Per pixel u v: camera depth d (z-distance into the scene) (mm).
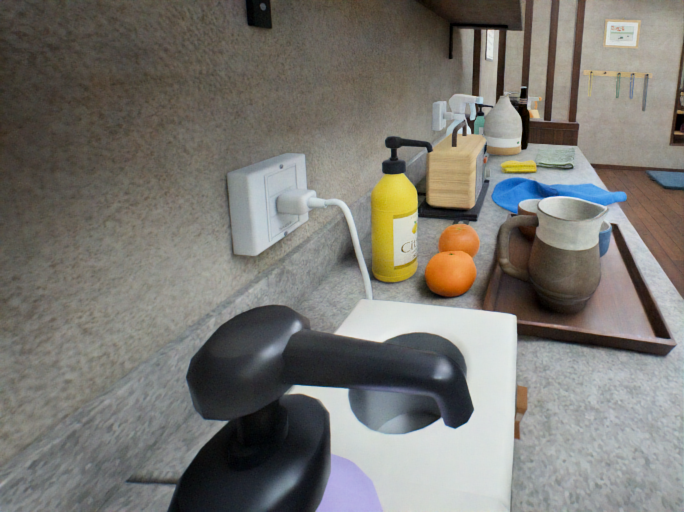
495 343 245
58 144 212
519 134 1232
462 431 185
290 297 405
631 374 347
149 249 263
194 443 276
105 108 231
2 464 205
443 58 1143
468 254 485
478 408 197
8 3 192
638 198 3323
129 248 250
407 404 267
